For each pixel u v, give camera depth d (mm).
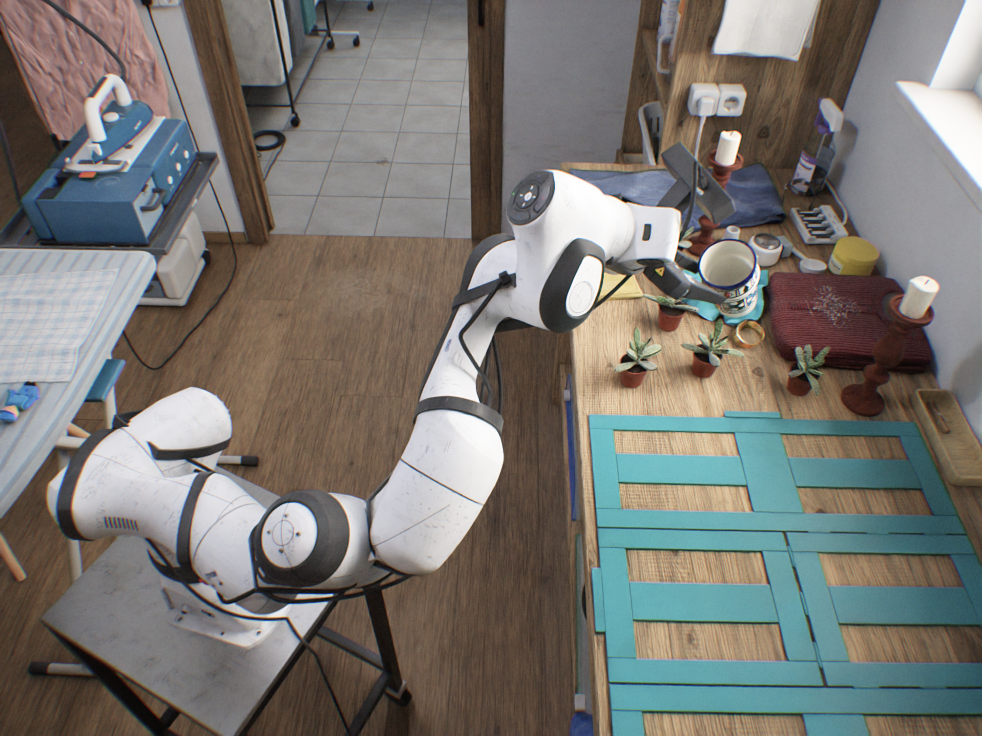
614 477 1222
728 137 1461
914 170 1494
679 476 1225
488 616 1975
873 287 1502
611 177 1843
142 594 1214
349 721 1780
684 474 1228
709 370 1367
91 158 1696
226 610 1086
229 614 1089
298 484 2264
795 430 1297
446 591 2024
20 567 2012
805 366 1315
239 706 1091
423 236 3161
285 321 2777
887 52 1609
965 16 1341
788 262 1640
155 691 1104
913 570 1111
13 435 1248
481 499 827
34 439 1243
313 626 1189
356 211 3286
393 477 830
